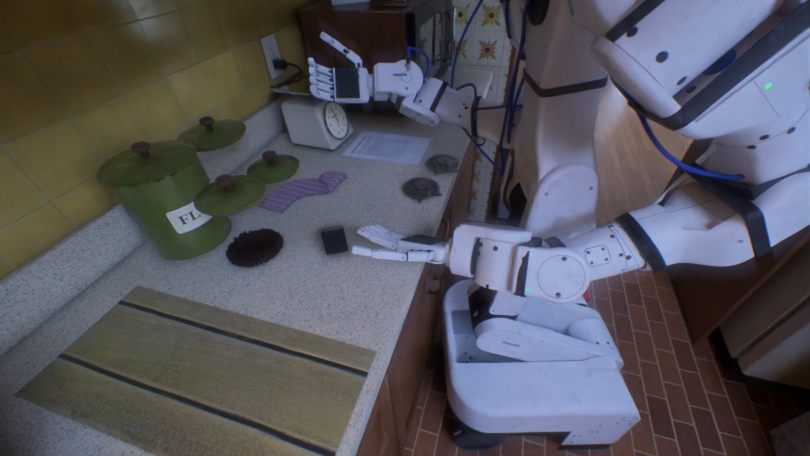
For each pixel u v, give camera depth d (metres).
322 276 0.670
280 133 1.143
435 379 1.432
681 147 2.782
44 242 0.601
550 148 0.617
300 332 0.577
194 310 0.618
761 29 0.335
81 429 0.475
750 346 1.291
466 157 1.424
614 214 2.186
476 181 1.987
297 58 1.180
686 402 1.334
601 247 0.495
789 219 0.419
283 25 1.084
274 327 0.586
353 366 0.529
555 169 0.607
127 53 0.674
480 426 1.045
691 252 0.473
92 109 0.634
